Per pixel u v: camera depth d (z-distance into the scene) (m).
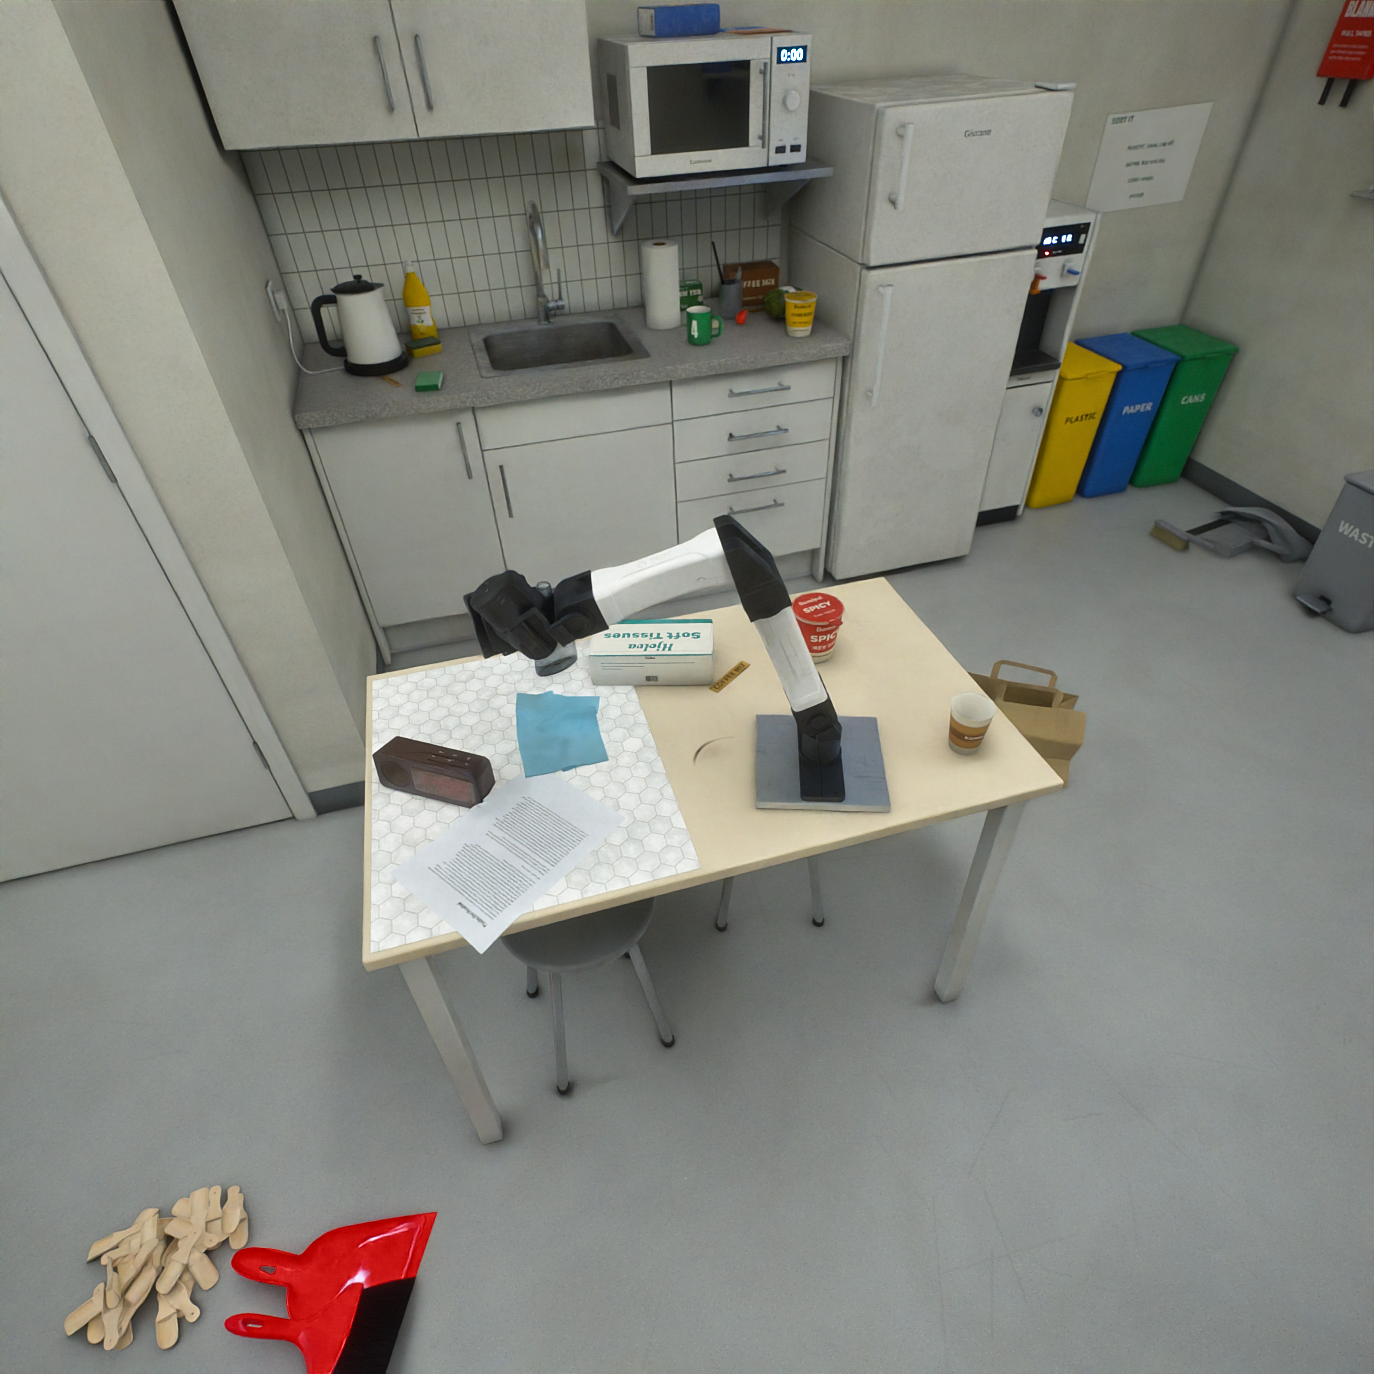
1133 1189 1.540
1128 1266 1.452
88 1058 1.793
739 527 1.099
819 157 2.499
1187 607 2.904
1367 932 1.927
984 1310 1.409
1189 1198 1.527
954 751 1.396
